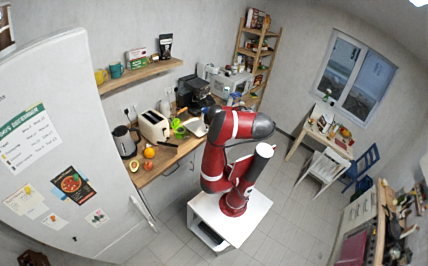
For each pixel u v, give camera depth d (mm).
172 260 1274
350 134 1934
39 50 189
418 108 951
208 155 646
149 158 1153
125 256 1063
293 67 2282
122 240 889
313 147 2650
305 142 2731
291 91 2505
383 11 566
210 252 1393
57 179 359
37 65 202
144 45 1057
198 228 1462
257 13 1715
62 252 949
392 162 1468
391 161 1507
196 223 1501
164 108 1370
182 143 1309
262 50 1971
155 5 908
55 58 234
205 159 674
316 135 1907
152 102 1446
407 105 1109
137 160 1122
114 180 601
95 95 380
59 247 417
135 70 996
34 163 274
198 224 1415
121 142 1018
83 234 545
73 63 281
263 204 1100
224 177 817
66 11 483
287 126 2861
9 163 195
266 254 1388
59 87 278
